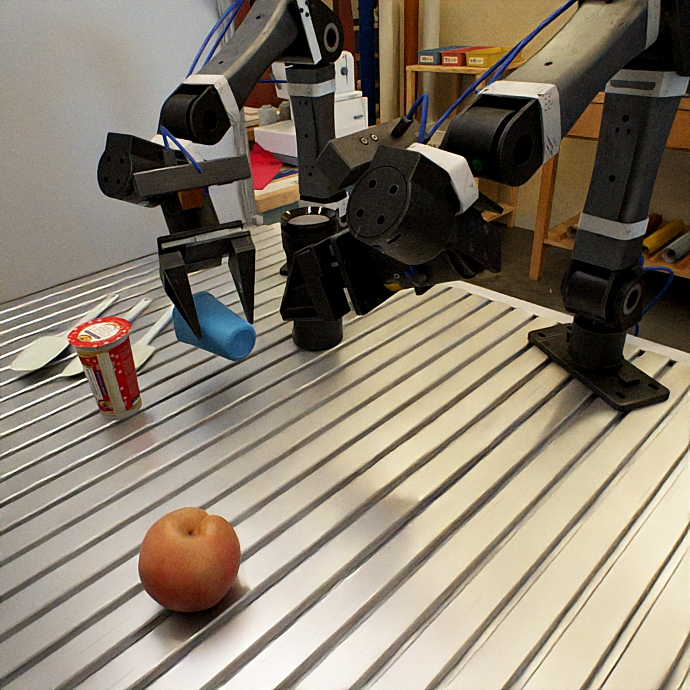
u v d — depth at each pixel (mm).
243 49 750
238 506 591
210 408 735
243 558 545
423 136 479
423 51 2886
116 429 708
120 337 675
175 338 893
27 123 967
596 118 2226
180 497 605
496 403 727
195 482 634
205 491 611
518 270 2802
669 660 437
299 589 505
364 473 622
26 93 952
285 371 800
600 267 687
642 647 446
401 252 441
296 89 886
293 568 538
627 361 761
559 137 490
